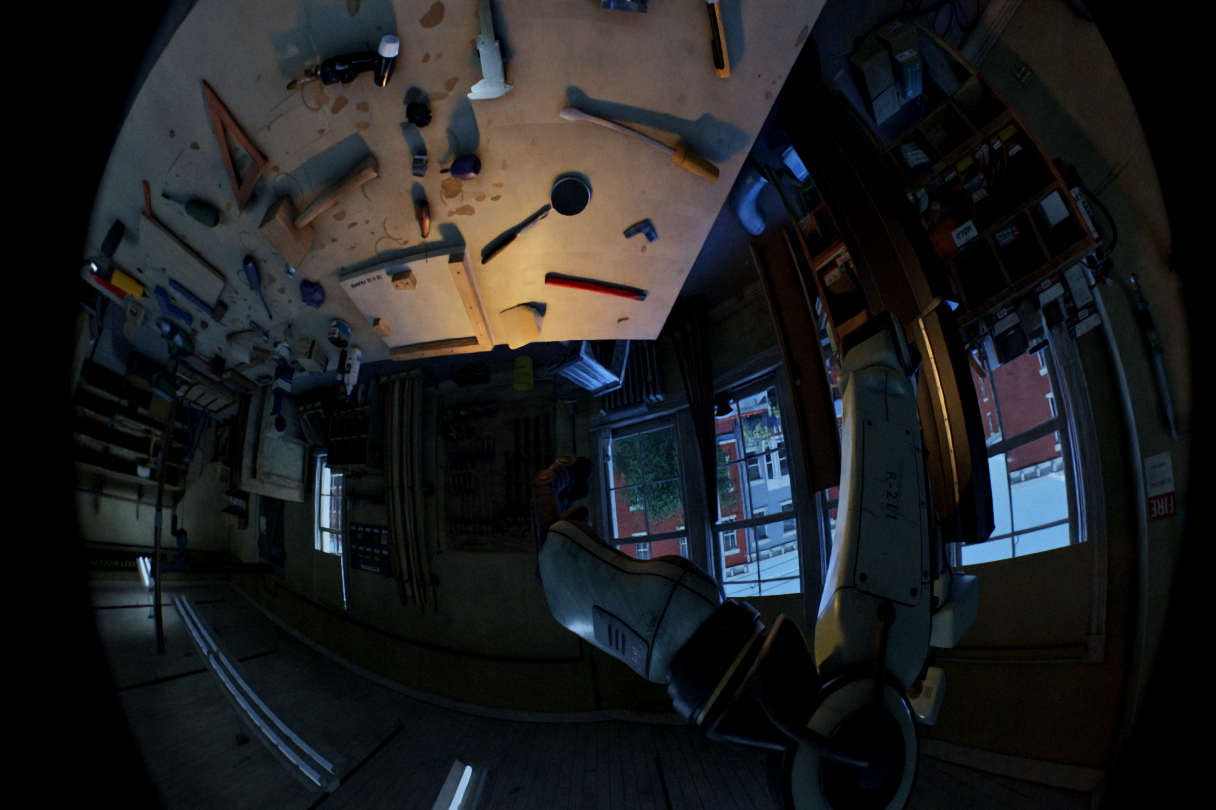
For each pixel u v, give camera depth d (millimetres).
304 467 2099
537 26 200
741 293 2189
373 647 1922
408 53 153
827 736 58
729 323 2327
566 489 259
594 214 525
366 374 2238
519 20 185
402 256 454
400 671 1937
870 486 126
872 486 125
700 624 120
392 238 403
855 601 93
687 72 284
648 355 2562
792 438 1831
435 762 1145
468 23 162
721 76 276
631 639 134
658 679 132
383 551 2263
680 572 135
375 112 190
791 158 1077
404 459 2391
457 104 255
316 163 176
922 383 406
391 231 388
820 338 1639
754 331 2145
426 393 2775
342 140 185
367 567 2162
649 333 979
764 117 336
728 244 1779
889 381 156
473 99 260
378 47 119
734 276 2091
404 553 2227
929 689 204
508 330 763
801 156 702
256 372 423
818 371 1595
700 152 414
